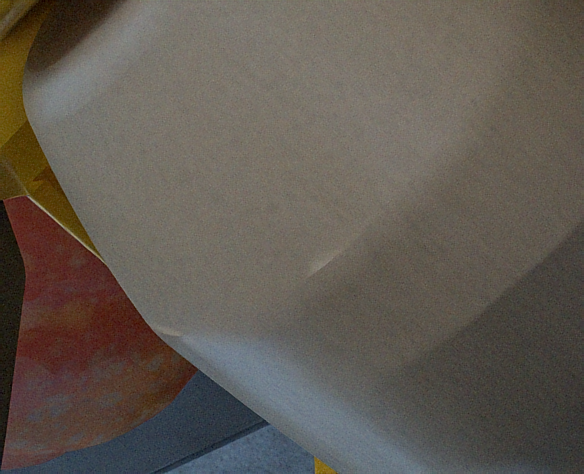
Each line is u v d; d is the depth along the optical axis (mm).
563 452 96
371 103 83
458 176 85
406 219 84
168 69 84
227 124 84
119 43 85
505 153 86
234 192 85
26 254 209
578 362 91
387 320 88
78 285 216
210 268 89
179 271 90
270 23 83
